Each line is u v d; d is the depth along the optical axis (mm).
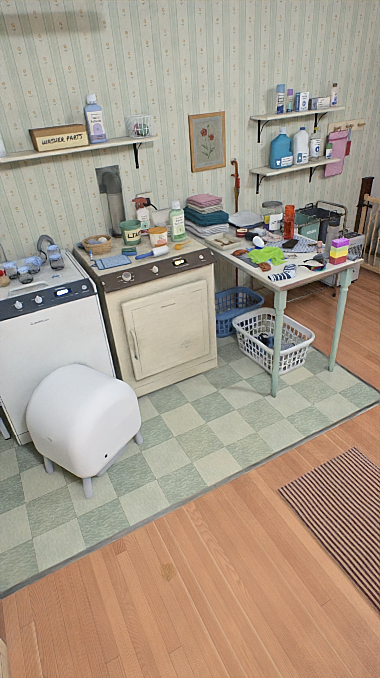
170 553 1873
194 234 3005
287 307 3724
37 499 2175
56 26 2231
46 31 2221
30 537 1993
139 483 2213
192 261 2449
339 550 1816
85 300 2220
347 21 3024
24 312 2091
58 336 2246
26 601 1743
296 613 1628
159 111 2696
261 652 1528
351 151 3629
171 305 2483
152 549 1895
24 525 2050
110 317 2372
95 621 1658
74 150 2348
